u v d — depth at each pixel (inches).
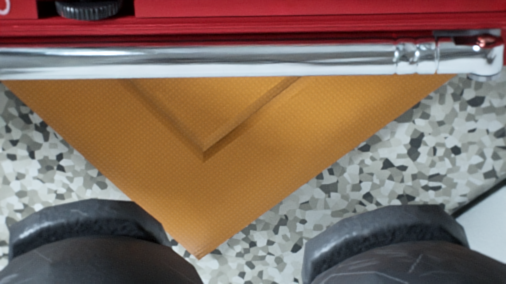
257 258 12.05
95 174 11.65
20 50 7.66
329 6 7.50
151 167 11.43
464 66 7.52
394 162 11.43
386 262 3.11
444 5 7.46
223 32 7.62
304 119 11.12
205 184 11.51
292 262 12.05
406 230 3.31
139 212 3.61
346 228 3.34
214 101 11.05
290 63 7.56
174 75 7.67
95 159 11.41
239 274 12.15
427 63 7.52
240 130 11.20
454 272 3.07
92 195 11.77
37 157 11.58
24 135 11.47
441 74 10.85
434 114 11.16
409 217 3.32
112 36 7.81
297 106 11.05
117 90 11.03
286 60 7.56
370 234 3.32
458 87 11.02
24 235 3.61
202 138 11.26
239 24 7.57
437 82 10.89
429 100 11.09
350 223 3.35
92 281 3.28
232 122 11.16
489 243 11.18
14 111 11.35
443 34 7.68
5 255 12.16
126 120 11.19
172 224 11.76
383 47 7.53
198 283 3.48
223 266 12.11
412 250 3.14
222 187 11.52
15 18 7.64
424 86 10.91
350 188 11.60
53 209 3.60
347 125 11.14
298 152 11.30
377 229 3.31
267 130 11.19
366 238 3.32
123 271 3.33
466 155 11.36
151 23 7.61
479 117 11.16
